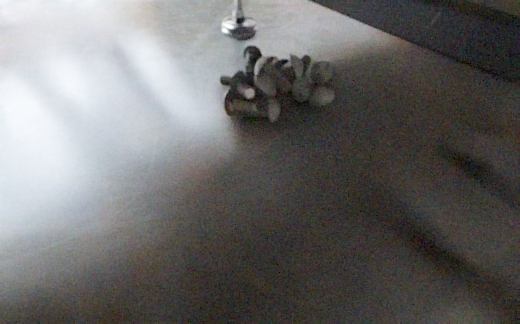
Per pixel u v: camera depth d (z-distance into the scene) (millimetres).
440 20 149
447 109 256
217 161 202
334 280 144
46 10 399
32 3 417
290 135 224
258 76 214
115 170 193
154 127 227
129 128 225
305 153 210
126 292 137
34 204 172
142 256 150
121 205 173
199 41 349
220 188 184
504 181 196
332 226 166
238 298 136
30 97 251
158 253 151
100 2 434
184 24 387
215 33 368
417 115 249
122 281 141
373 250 156
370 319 132
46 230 160
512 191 190
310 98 240
